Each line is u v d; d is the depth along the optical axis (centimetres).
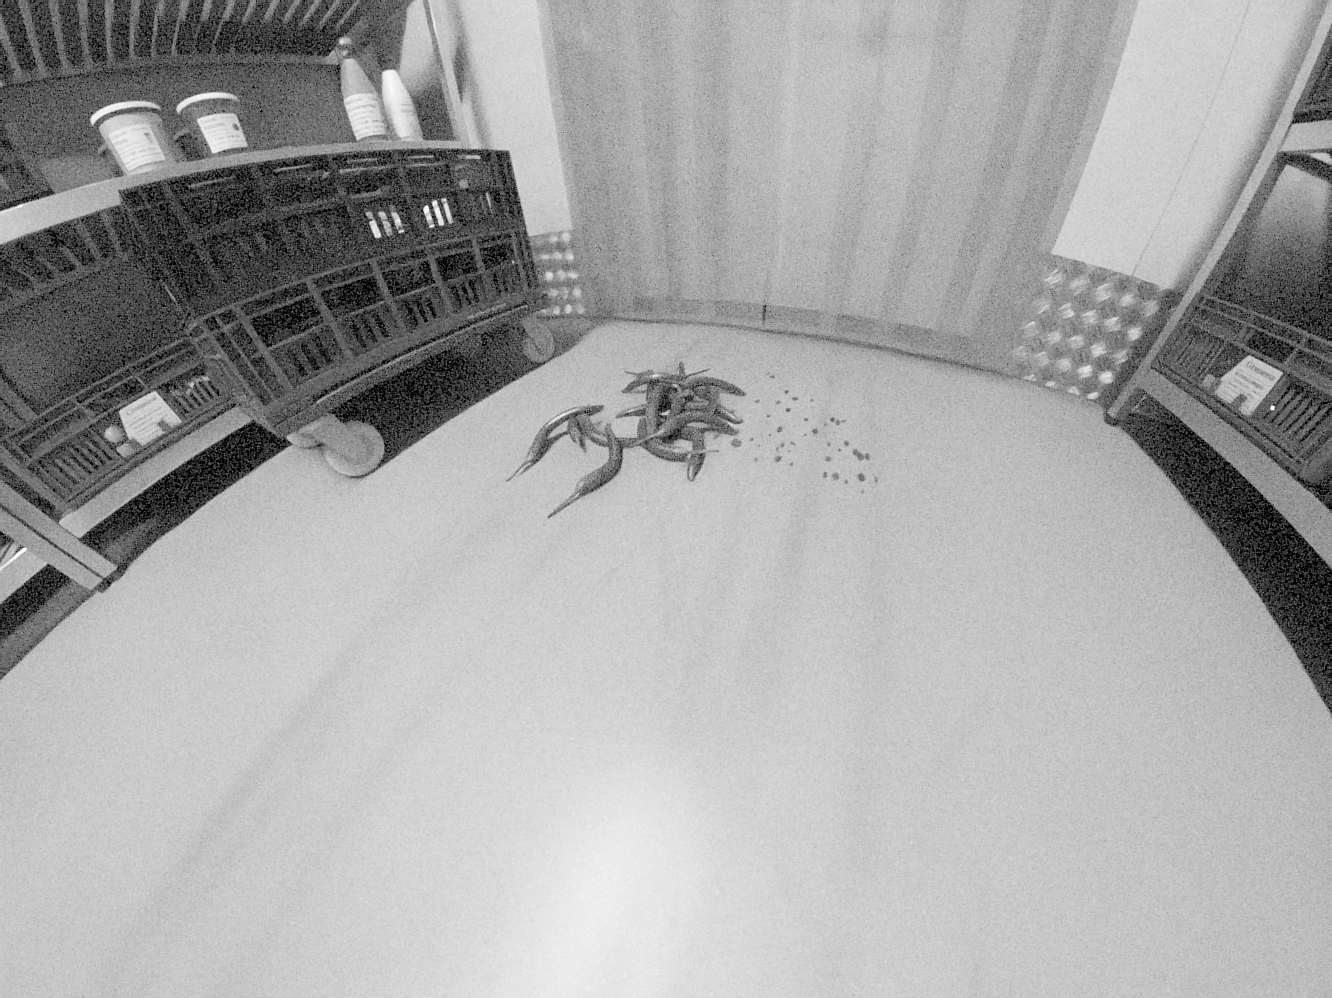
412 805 19.1
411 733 22.8
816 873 16.7
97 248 28.2
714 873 17.2
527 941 14.2
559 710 24.8
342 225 33.6
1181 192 32.6
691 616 30.7
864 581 32.4
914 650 26.9
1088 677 22.8
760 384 65.8
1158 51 21.7
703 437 52.2
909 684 24.9
